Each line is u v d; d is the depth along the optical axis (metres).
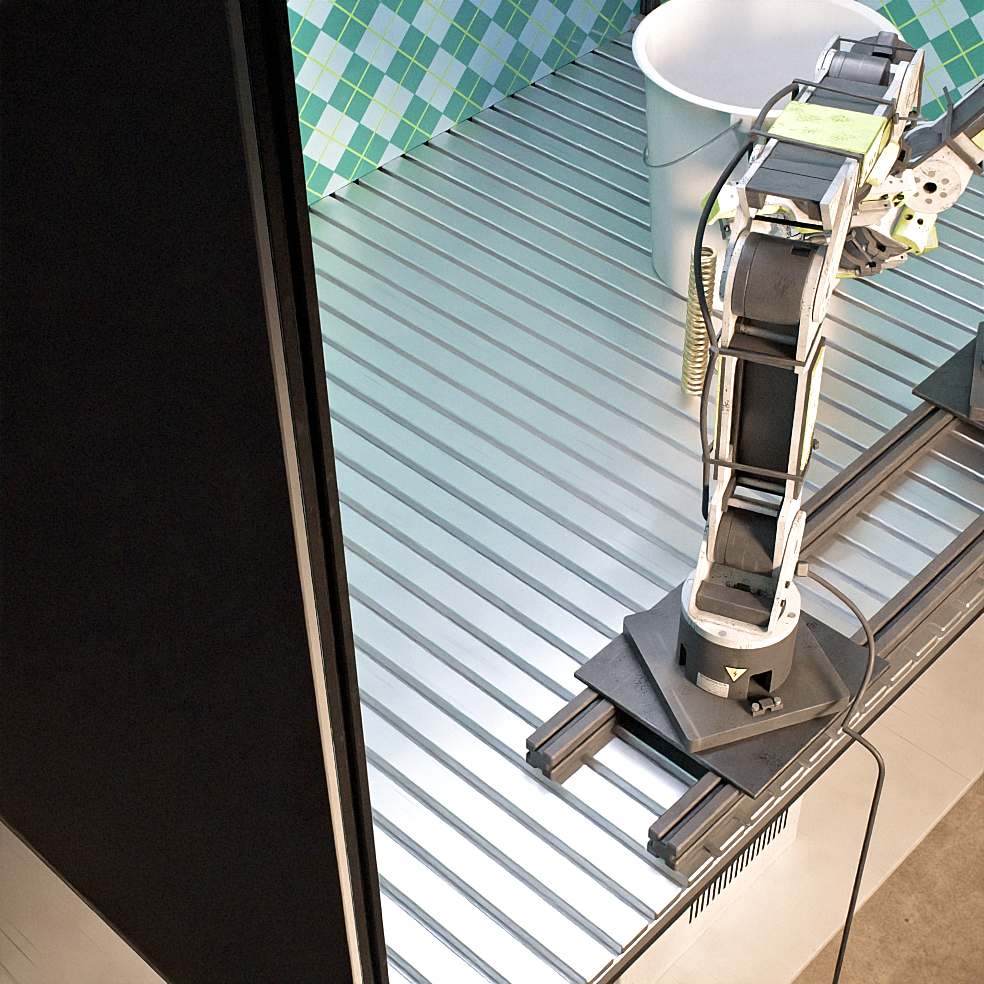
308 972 0.994
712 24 1.825
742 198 1.085
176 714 0.928
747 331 1.153
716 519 1.281
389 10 1.936
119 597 0.898
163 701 0.932
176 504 0.782
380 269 1.889
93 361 0.766
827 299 1.124
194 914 1.099
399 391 1.728
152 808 1.047
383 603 1.506
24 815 1.284
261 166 0.595
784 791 1.354
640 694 1.375
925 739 2.068
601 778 1.358
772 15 1.826
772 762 1.322
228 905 1.038
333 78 1.920
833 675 1.367
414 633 1.484
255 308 0.636
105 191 0.674
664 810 1.336
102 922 1.895
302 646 0.763
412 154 2.069
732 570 1.355
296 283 0.642
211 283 0.651
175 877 1.087
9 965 1.857
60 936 1.883
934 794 2.007
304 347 0.663
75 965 1.855
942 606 1.478
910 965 2.098
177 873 1.079
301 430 0.680
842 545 1.551
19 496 0.928
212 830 0.986
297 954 0.991
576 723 1.362
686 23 1.807
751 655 1.315
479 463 1.644
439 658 1.473
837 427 1.675
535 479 1.625
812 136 1.145
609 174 2.027
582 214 1.964
